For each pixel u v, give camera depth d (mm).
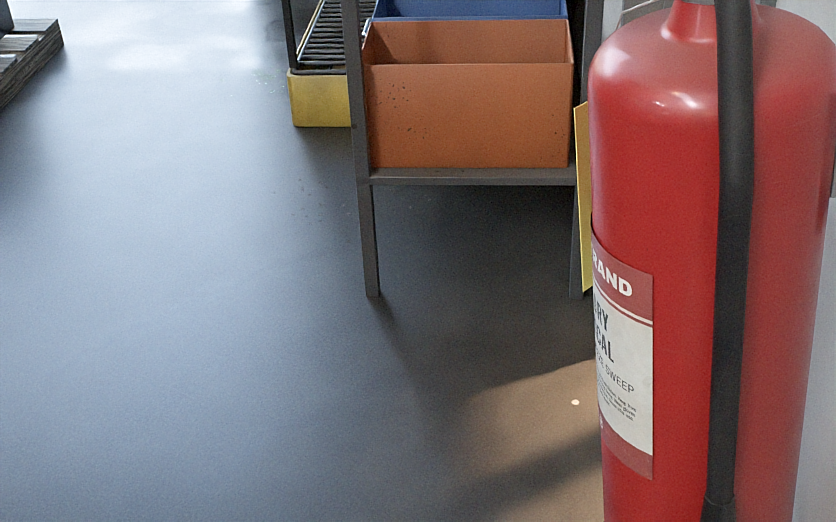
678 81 474
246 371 2076
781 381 564
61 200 2715
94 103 3237
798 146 478
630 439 613
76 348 2167
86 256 2474
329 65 2988
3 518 1770
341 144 2915
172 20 3850
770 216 495
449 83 1999
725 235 478
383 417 1941
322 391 2013
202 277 2373
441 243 2449
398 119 2055
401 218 2555
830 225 657
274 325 2203
